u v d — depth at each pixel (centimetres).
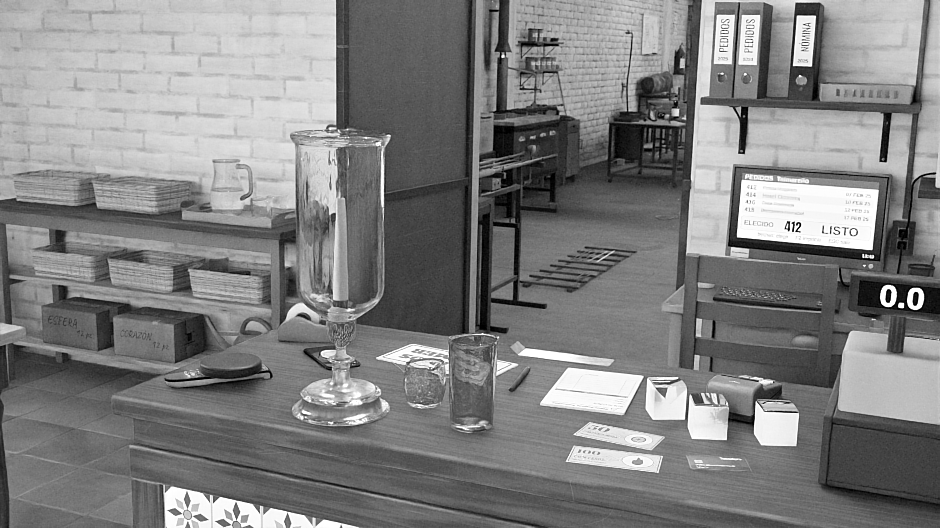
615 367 201.4
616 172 1267.7
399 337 218.7
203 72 455.3
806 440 165.6
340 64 332.8
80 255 456.8
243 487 173.5
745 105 343.2
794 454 159.7
